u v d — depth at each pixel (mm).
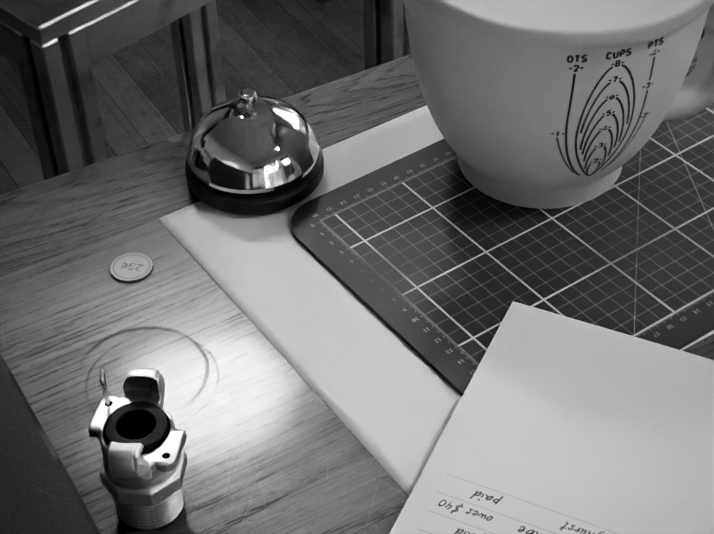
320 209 847
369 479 698
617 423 716
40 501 554
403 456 708
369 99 934
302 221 839
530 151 784
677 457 701
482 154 805
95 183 874
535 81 741
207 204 850
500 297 787
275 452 712
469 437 711
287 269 812
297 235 829
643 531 669
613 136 779
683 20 732
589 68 733
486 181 847
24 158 2392
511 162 798
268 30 2669
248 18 2701
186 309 790
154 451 642
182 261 819
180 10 1134
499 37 724
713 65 844
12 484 560
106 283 807
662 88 770
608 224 831
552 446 706
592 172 808
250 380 749
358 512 683
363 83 948
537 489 687
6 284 808
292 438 718
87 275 812
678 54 758
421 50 784
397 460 706
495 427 715
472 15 724
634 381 737
